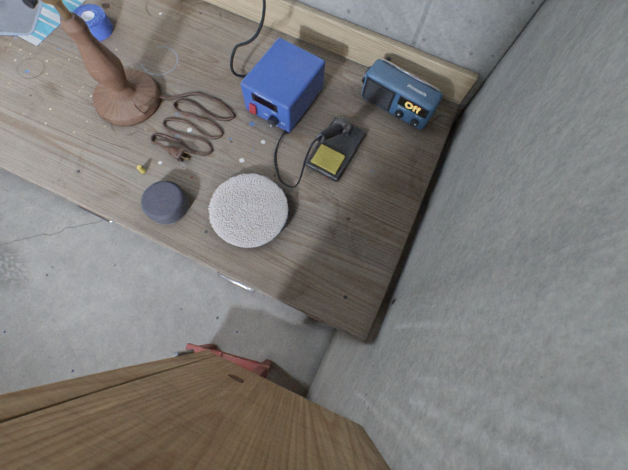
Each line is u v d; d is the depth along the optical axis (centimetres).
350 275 68.4
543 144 34.0
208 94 79.4
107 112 74.1
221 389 33.8
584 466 15.6
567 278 22.0
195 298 152.6
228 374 41.9
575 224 23.7
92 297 150.4
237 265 67.9
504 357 24.7
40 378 140.0
